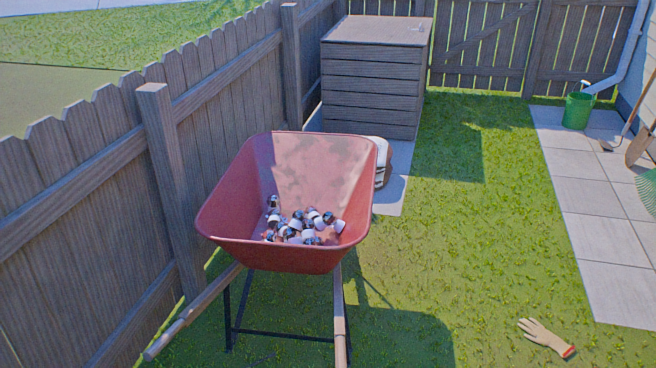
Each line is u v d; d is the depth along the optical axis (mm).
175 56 2053
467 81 4792
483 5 4393
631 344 2098
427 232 2832
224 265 2609
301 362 2049
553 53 4450
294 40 3232
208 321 2261
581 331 2166
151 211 2025
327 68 3743
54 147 1459
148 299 2004
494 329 2186
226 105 2601
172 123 1862
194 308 1628
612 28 4219
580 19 4247
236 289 2445
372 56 3600
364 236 1675
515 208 2994
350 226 1965
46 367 1534
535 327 2173
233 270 1891
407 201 3127
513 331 2173
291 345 2129
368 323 2214
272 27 3139
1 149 1281
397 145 3842
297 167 2353
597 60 4384
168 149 1856
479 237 2781
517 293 2381
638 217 2921
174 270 2187
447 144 3842
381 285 2450
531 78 4548
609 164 3504
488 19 4443
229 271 1875
